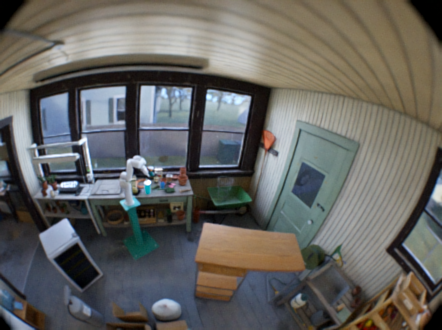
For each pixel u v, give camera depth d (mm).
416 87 239
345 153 1407
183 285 1775
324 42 458
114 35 575
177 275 1904
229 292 1555
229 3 357
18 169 1081
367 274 945
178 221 2654
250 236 1549
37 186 1617
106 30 478
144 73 1841
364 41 273
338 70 714
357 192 1264
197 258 1239
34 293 632
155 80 1947
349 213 1344
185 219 2728
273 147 2653
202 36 733
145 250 2164
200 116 2435
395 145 813
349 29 263
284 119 2336
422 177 530
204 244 1393
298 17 345
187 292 1688
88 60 542
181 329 1065
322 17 281
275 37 593
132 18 427
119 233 2341
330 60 626
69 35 357
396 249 711
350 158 1332
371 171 1101
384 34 151
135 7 337
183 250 2332
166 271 1927
